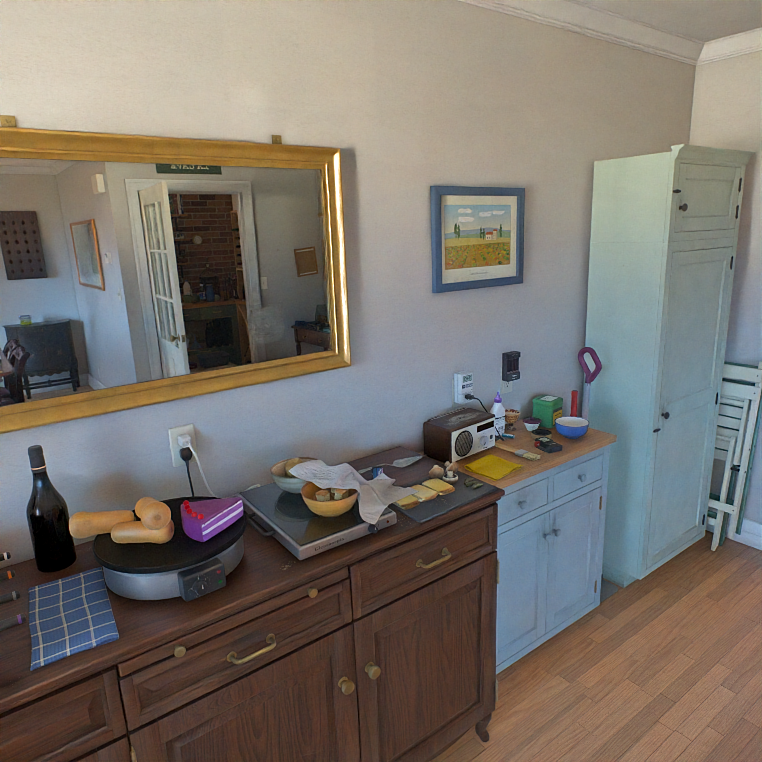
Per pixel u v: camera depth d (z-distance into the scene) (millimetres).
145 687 1142
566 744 1900
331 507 1420
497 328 2317
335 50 1692
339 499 1457
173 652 1158
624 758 1843
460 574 1645
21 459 1394
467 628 1711
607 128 2511
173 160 1459
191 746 1222
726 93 2753
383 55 1790
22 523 1420
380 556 1448
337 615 1406
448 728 1740
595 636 2392
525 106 2192
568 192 2431
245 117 1570
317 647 1378
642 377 2443
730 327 2922
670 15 2352
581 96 2373
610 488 2665
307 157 1671
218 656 1227
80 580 1309
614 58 2456
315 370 1799
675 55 2693
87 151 1341
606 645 2339
